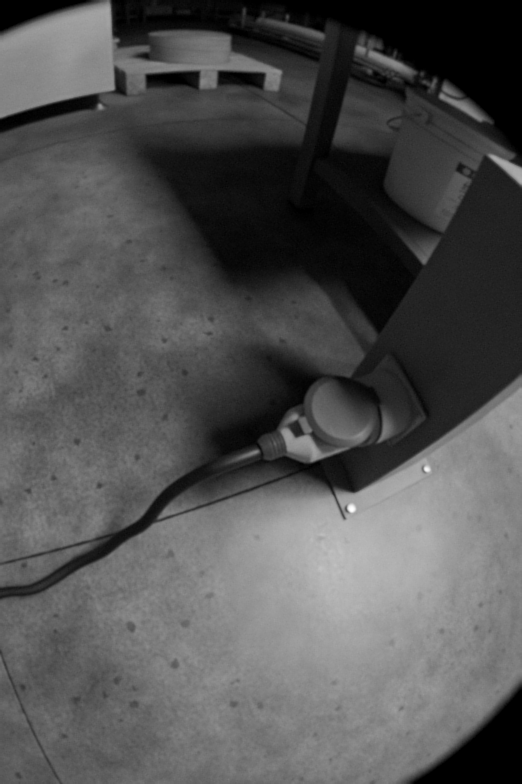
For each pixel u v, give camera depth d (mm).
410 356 359
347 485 565
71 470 572
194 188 886
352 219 866
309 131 652
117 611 488
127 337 674
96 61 937
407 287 767
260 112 1205
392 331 375
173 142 1020
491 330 239
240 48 2152
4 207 864
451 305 277
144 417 611
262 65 1331
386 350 396
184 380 640
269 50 2223
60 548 527
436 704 401
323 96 543
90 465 577
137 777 369
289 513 553
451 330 288
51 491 557
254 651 467
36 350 661
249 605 496
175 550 528
